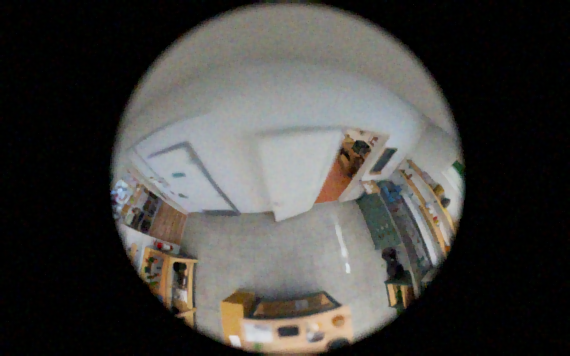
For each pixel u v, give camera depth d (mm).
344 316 522
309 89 666
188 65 189
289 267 1638
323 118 877
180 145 792
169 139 725
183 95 484
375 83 560
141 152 656
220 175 1306
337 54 256
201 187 1331
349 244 1877
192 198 1550
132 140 474
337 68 512
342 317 498
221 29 76
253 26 96
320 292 1268
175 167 946
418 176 1166
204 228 2013
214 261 1556
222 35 100
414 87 200
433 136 733
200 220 2132
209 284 1194
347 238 1974
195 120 691
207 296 1000
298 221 2297
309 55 337
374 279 1237
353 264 1569
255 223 2236
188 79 372
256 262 1675
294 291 1312
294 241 1997
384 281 1132
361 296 1056
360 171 1772
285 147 850
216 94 583
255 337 324
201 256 1561
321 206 2545
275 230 2151
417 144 1107
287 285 1395
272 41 192
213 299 993
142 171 878
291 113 824
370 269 1415
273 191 1274
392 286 929
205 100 590
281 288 1352
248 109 744
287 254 1815
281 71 544
